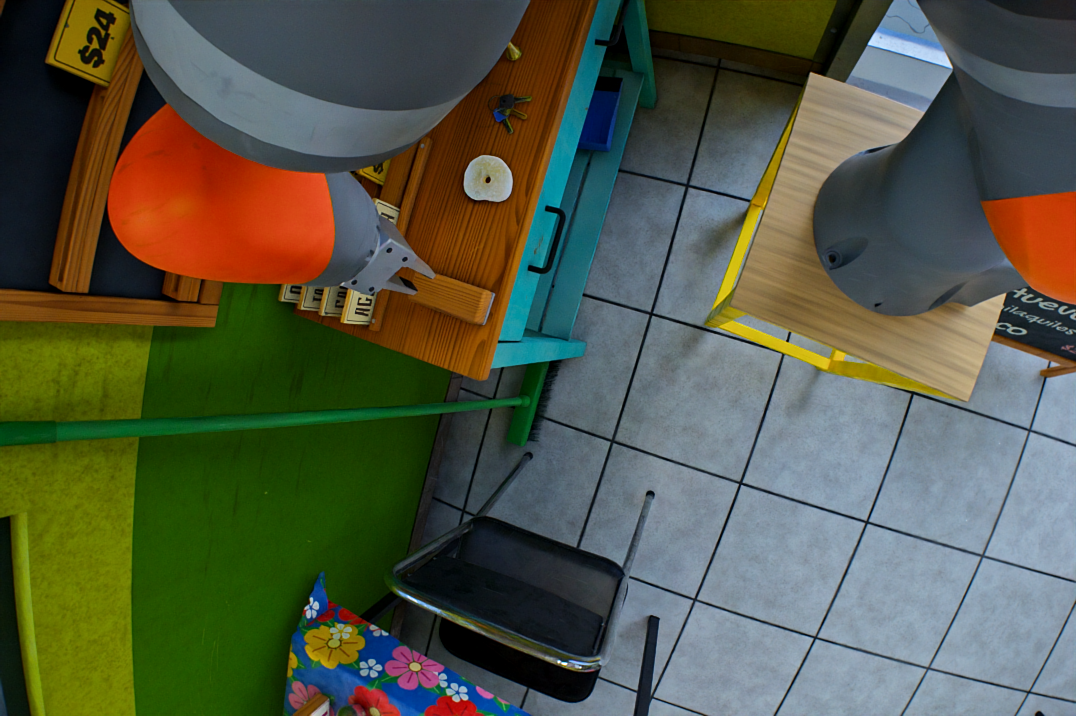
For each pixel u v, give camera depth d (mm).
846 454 1266
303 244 295
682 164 1387
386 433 1221
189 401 636
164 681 663
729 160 1351
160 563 632
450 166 710
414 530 1538
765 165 1323
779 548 1313
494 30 136
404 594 693
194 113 137
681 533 1391
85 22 327
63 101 355
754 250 647
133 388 544
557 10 665
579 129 800
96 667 534
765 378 1329
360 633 947
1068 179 178
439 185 715
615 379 1444
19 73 309
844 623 1255
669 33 1309
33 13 300
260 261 274
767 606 1319
